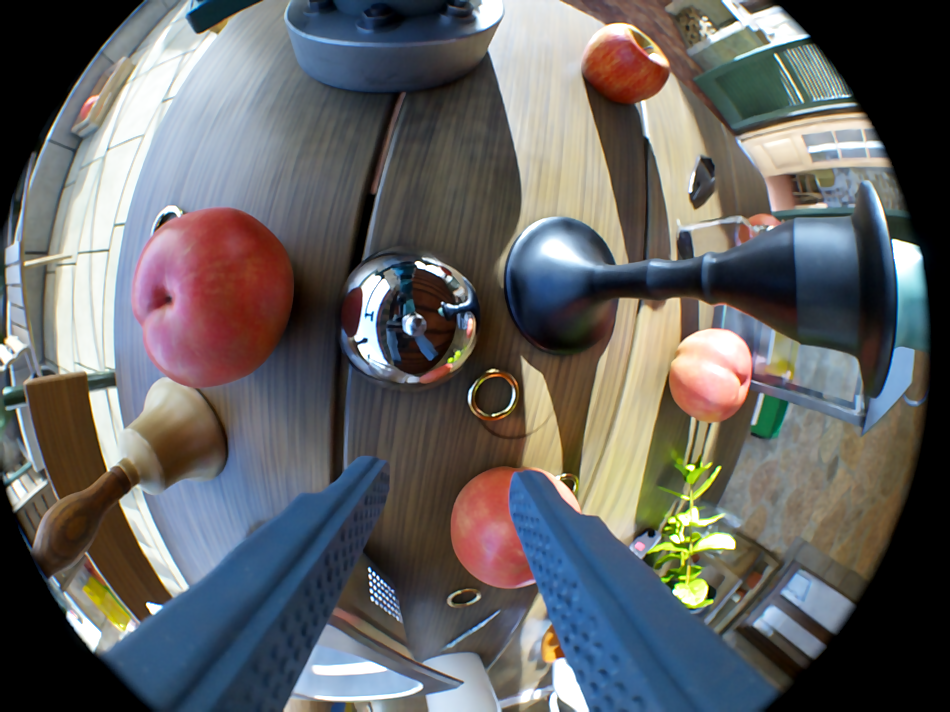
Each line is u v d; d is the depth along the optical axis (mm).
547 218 161
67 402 66
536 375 184
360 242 157
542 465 199
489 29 92
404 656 84
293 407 151
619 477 226
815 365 832
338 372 157
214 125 101
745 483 1242
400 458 172
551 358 184
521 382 182
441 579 201
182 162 100
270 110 112
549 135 157
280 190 127
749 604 690
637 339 203
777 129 755
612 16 791
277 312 102
